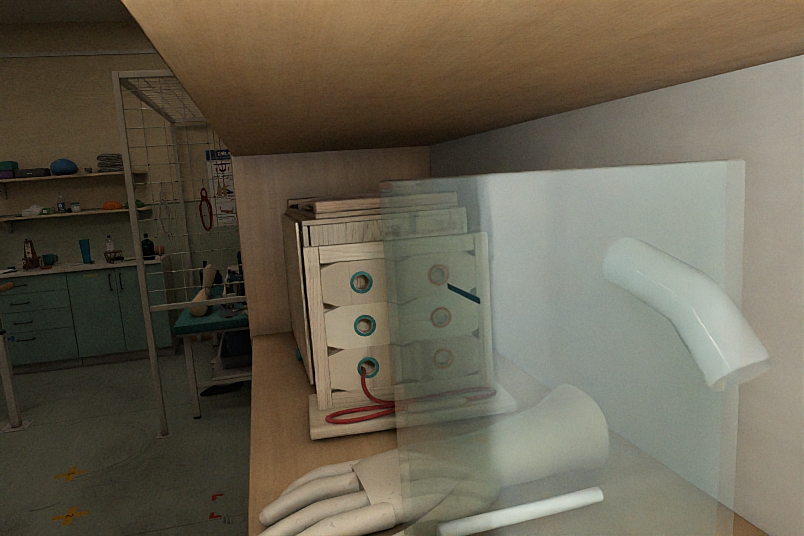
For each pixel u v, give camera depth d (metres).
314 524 0.372
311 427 0.548
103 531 2.368
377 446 0.531
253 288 0.955
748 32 0.246
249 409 3.624
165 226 5.184
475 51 0.255
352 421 0.549
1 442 3.326
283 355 0.840
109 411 3.730
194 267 5.297
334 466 0.445
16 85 4.728
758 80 0.340
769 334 0.352
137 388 4.152
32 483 2.811
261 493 0.461
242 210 0.934
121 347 4.776
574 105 0.501
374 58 0.256
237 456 2.988
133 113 4.990
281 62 0.251
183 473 2.837
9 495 2.703
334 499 0.395
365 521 0.374
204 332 3.400
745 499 0.383
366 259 0.573
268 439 0.561
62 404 3.910
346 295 0.574
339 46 0.229
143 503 2.575
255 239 0.945
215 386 3.920
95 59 4.855
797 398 0.336
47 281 4.564
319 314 0.572
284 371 0.766
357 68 0.276
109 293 4.696
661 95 0.424
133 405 3.814
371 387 0.593
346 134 0.649
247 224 0.939
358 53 0.244
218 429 3.345
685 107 0.401
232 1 0.165
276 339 0.931
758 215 0.351
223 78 0.277
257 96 0.339
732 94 0.360
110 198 5.035
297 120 0.477
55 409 3.821
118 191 5.044
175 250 5.234
